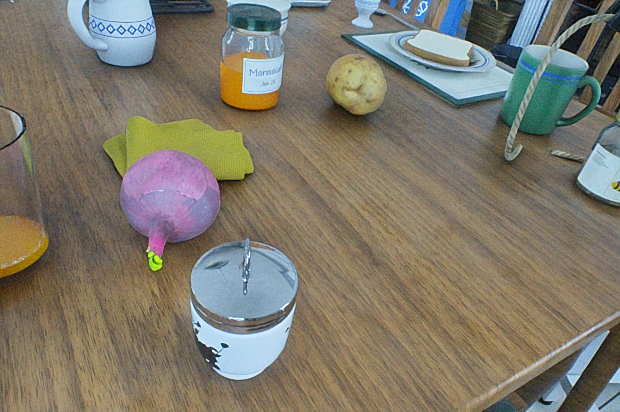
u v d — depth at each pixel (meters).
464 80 0.756
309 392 0.295
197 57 0.685
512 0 3.323
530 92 0.485
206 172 0.361
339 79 0.567
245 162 0.463
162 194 0.336
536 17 2.805
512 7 3.340
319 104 0.621
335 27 0.894
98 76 0.593
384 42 0.849
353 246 0.409
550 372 0.778
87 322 0.311
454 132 0.614
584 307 0.391
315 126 0.571
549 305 0.387
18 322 0.304
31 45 0.636
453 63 0.761
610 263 0.443
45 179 0.420
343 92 0.570
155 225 0.330
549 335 0.361
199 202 0.349
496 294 0.388
